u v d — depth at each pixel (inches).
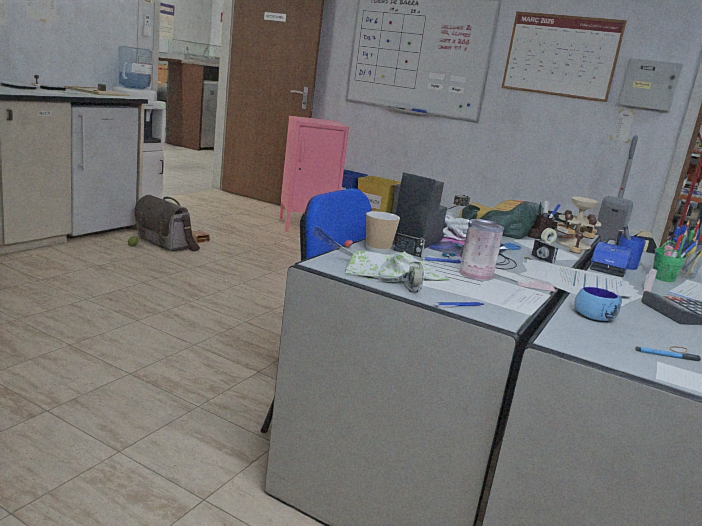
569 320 58.92
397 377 59.94
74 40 160.43
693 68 155.37
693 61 155.07
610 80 164.71
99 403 85.75
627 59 162.26
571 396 50.57
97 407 84.77
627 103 161.76
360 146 206.52
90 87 161.14
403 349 58.96
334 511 67.52
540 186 180.06
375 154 204.37
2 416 79.94
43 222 140.42
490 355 54.65
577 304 60.43
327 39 204.45
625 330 58.33
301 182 180.42
